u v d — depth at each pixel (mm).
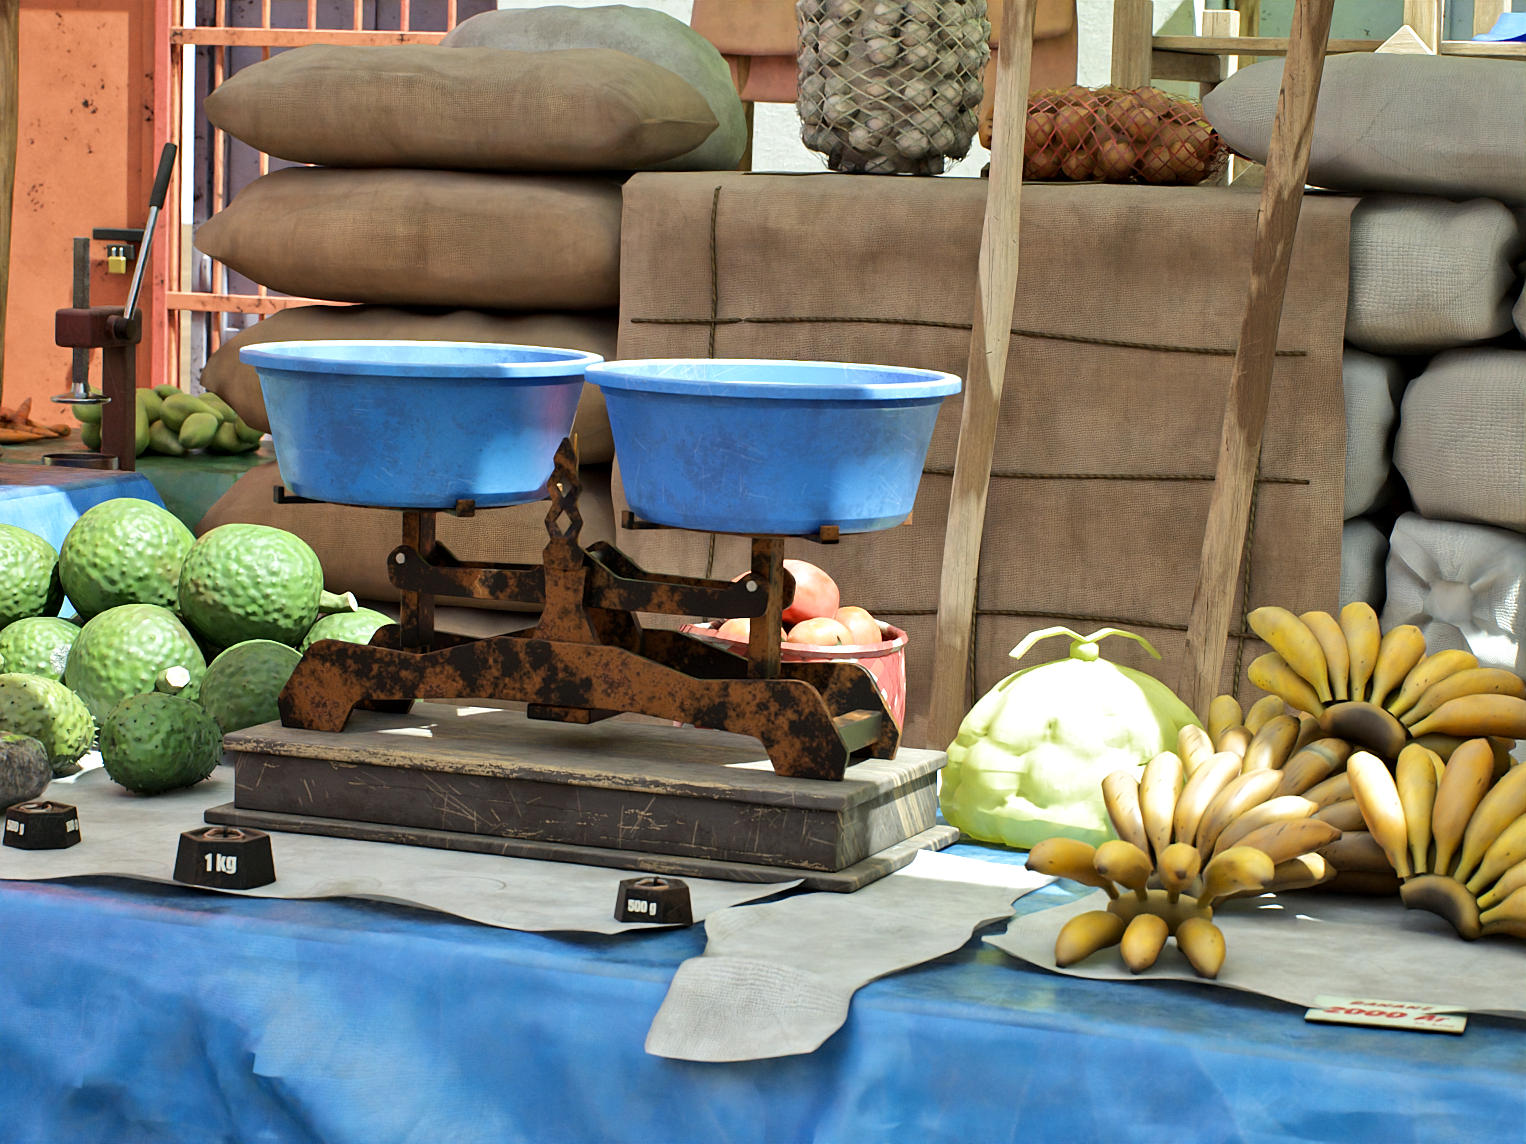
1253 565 5006
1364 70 4941
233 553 3684
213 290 9186
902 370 3323
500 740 3335
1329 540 4966
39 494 4352
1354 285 4957
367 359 3486
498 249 5394
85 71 9147
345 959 2911
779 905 3037
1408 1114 2604
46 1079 2982
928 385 3141
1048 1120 2696
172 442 7781
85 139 9165
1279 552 4988
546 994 2850
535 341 5403
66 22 9153
